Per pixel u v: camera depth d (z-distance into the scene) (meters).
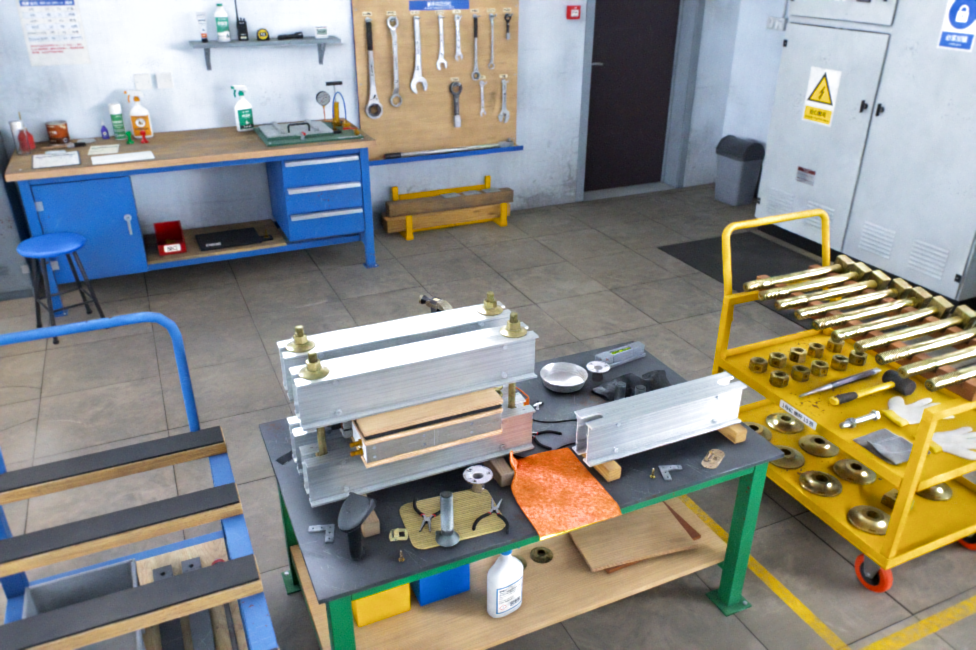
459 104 5.354
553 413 2.301
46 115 4.387
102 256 4.185
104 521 1.829
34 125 4.382
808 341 3.019
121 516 1.846
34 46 4.228
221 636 1.973
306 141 4.425
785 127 5.088
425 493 1.962
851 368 2.828
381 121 5.173
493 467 2.004
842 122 4.673
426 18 5.017
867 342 2.310
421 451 1.839
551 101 5.686
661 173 6.617
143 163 4.039
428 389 1.867
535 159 5.830
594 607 2.178
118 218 4.140
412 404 1.846
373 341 1.890
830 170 4.819
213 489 1.939
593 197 6.234
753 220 2.794
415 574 1.766
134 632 1.977
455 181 5.627
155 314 2.073
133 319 2.049
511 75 5.428
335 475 1.856
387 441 1.789
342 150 4.498
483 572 2.281
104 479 2.027
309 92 4.939
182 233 4.573
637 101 6.221
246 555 1.731
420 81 5.141
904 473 2.195
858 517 2.491
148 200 4.801
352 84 5.032
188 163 4.131
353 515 1.672
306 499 1.938
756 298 2.798
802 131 4.965
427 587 2.142
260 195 5.078
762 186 5.374
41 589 1.983
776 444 2.879
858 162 4.621
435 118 5.323
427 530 1.832
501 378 1.948
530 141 5.750
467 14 5.119
